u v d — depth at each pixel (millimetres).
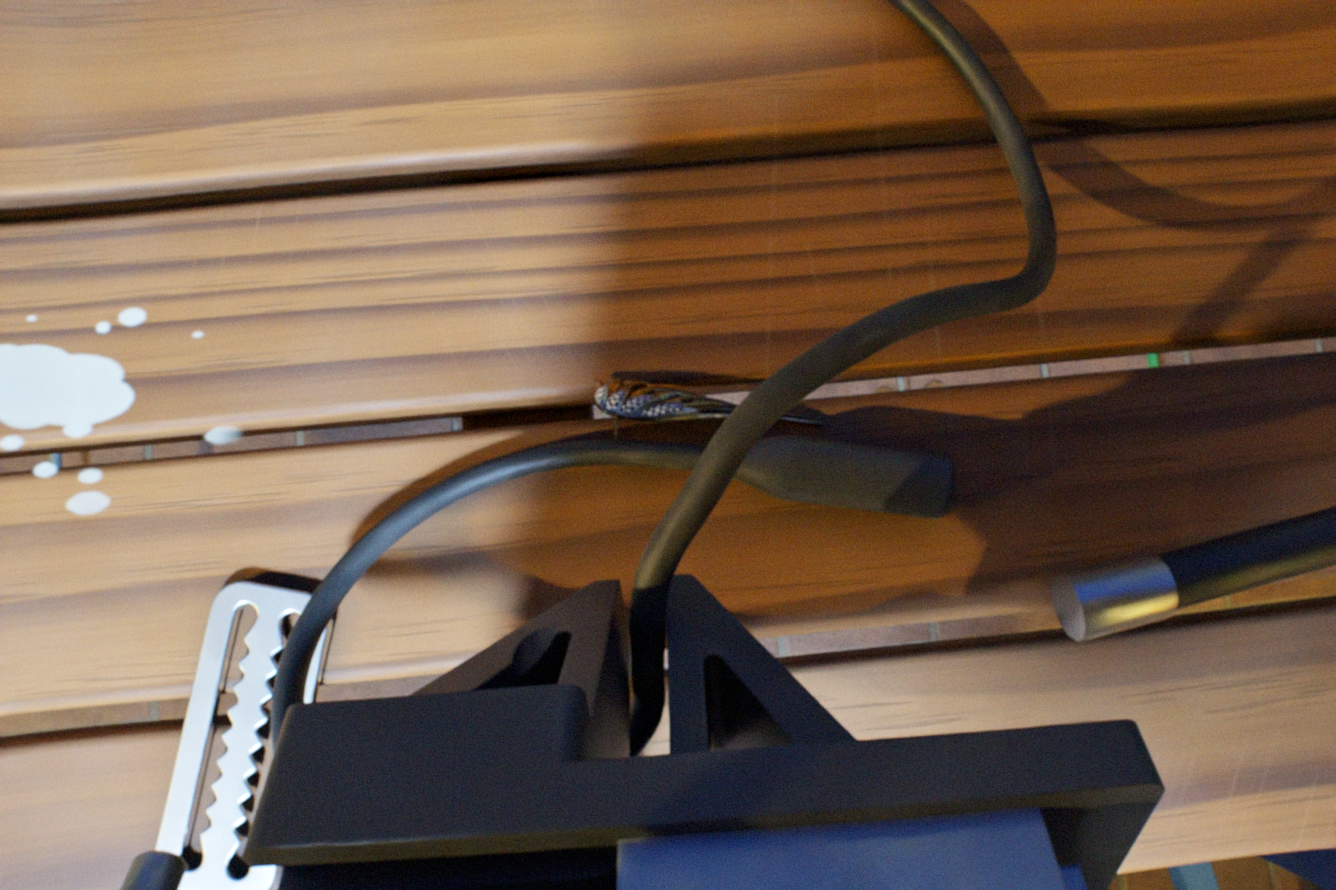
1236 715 190
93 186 198
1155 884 888
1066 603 171
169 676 183
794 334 199
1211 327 202
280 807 87
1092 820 88
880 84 208
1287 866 607
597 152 206
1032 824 84
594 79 205
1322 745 189
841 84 208
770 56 208
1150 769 85
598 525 191
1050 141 208
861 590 191
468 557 189
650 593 130
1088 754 86
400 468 191
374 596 187
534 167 209
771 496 193
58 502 187
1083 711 189
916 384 956
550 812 85
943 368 206
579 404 205
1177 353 971
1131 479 196
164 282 195
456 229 199
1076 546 194
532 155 204
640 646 136
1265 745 189
